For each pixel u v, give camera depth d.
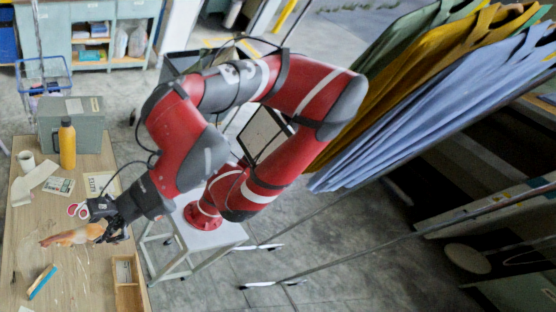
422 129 0.961
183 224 1.168
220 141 0.352
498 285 1.547
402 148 1.031
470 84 0.786
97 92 3.186
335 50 3.667
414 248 1.890
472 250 1.839
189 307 1.688
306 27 4.134
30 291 0.785
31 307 0.816
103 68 3.526
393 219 2.036
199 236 1.130
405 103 0.851
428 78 0.926
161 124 0.391
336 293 1.717
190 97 0.414
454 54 0.838
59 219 1.007
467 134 1.662
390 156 1.099
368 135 0.973
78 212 1.024
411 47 0.823
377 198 2.157
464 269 1.790
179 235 1.159
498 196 1.550
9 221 1.007
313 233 1.981
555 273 1.361
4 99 3.145
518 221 1.670
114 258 0.887
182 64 2.385
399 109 0.869
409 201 1.934
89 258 0.908
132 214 0.481
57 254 0.920
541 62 0.764
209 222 1.129
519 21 0.757
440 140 0.890
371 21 4.207
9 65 3.638
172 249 1.931
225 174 0.840
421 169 2.195
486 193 1.868
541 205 1.451
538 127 1.562
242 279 1.787
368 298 1.697
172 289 1.758
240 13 4.003
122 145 2.613
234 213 0.792
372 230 1.984
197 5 2.830
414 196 2.160
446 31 0.778
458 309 1.641
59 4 2.727
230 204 0.790
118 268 0.877
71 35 3.149
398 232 1.969
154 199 0.429
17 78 2.084
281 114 0.713
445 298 1.682
